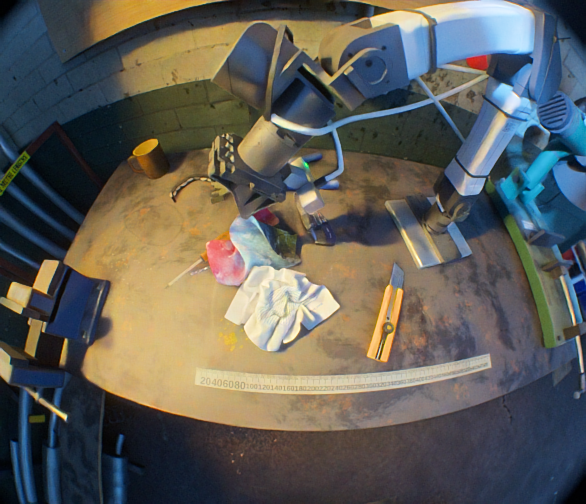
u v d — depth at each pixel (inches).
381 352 12.44
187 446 34.22
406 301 14.26
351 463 32.57
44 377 7.83
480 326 12.90
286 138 7.36
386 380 11.71
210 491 29.21
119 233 17.54
